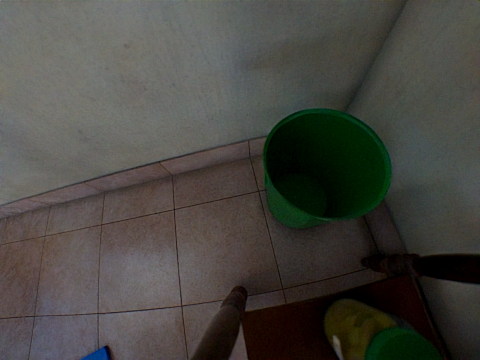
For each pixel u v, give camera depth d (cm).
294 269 48.7
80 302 52.4
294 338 28.7
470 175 22.5
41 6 18.4
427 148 28.8
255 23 26.3
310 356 27.3
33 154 41.6
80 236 61.6
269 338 29.3
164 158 56.5
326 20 27.0
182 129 46.0
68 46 23.3
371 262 40.9
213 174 63.5
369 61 35.5
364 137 34.0
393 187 39.1
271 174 51.7
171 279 52.0
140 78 31.1
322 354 27.1
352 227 50.5
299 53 32.1
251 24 26.3
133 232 59.4
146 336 46.6
